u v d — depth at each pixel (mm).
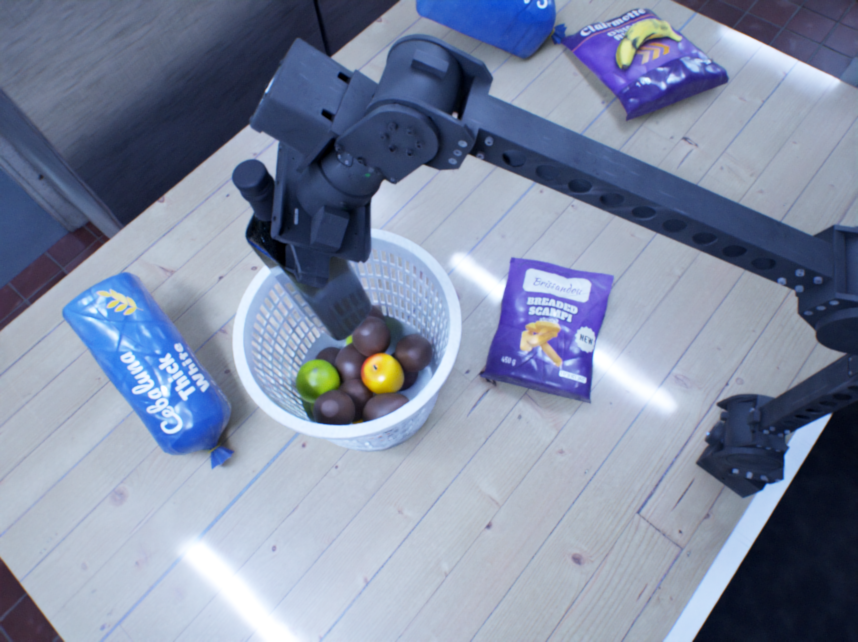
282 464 1010
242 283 1161
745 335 1063
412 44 430
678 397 1023
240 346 808
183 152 1425
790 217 1159
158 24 1191
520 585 914
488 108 440
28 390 1091
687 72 1212
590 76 1338
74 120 1169
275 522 971
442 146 437
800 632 1543
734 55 1342
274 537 962
